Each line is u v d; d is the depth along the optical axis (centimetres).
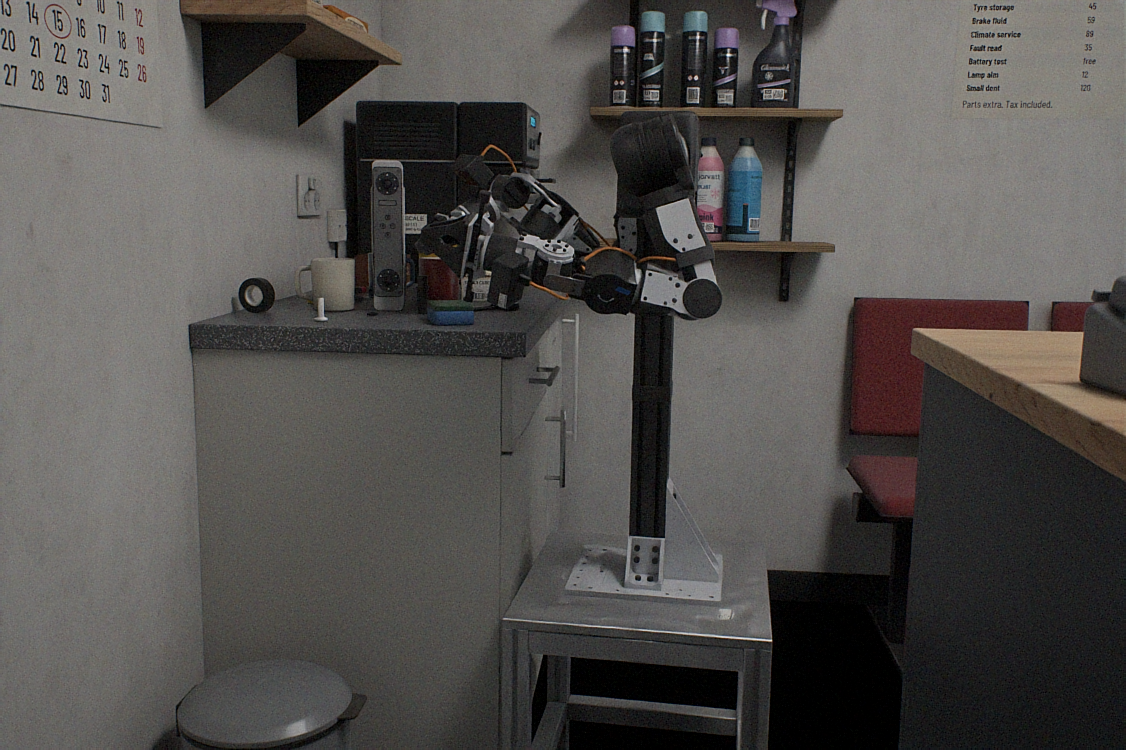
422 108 243.6
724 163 280.9
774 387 289.2
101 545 144.3
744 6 274.3
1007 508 101.9
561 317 276.4
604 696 238.8
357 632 176.0
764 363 288.3
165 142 159.6
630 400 293.0
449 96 284.1
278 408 171.0
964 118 274.2
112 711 148.9
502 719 164.4
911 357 276.9
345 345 167.4
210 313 177.4
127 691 153.0
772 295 285.3
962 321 275.7
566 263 149.6
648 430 173.3
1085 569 83.9
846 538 294.1
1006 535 102.0
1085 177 274.1
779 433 291.0
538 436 210.9
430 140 244.6
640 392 172.4
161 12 157.5
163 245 159.8
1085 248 276.8
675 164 150.0
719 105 268.1
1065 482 88.2
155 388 158.5
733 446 292.7
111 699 148.5
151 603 159.4
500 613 173.7
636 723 204.6
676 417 292.7
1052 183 274.9
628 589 171.8
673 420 292.9
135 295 151.6
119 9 144.9
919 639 132.4
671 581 175.7
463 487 170.5
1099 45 268.7
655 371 171.6
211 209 176.8
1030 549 95.7
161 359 160.1
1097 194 274.5
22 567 126.3
